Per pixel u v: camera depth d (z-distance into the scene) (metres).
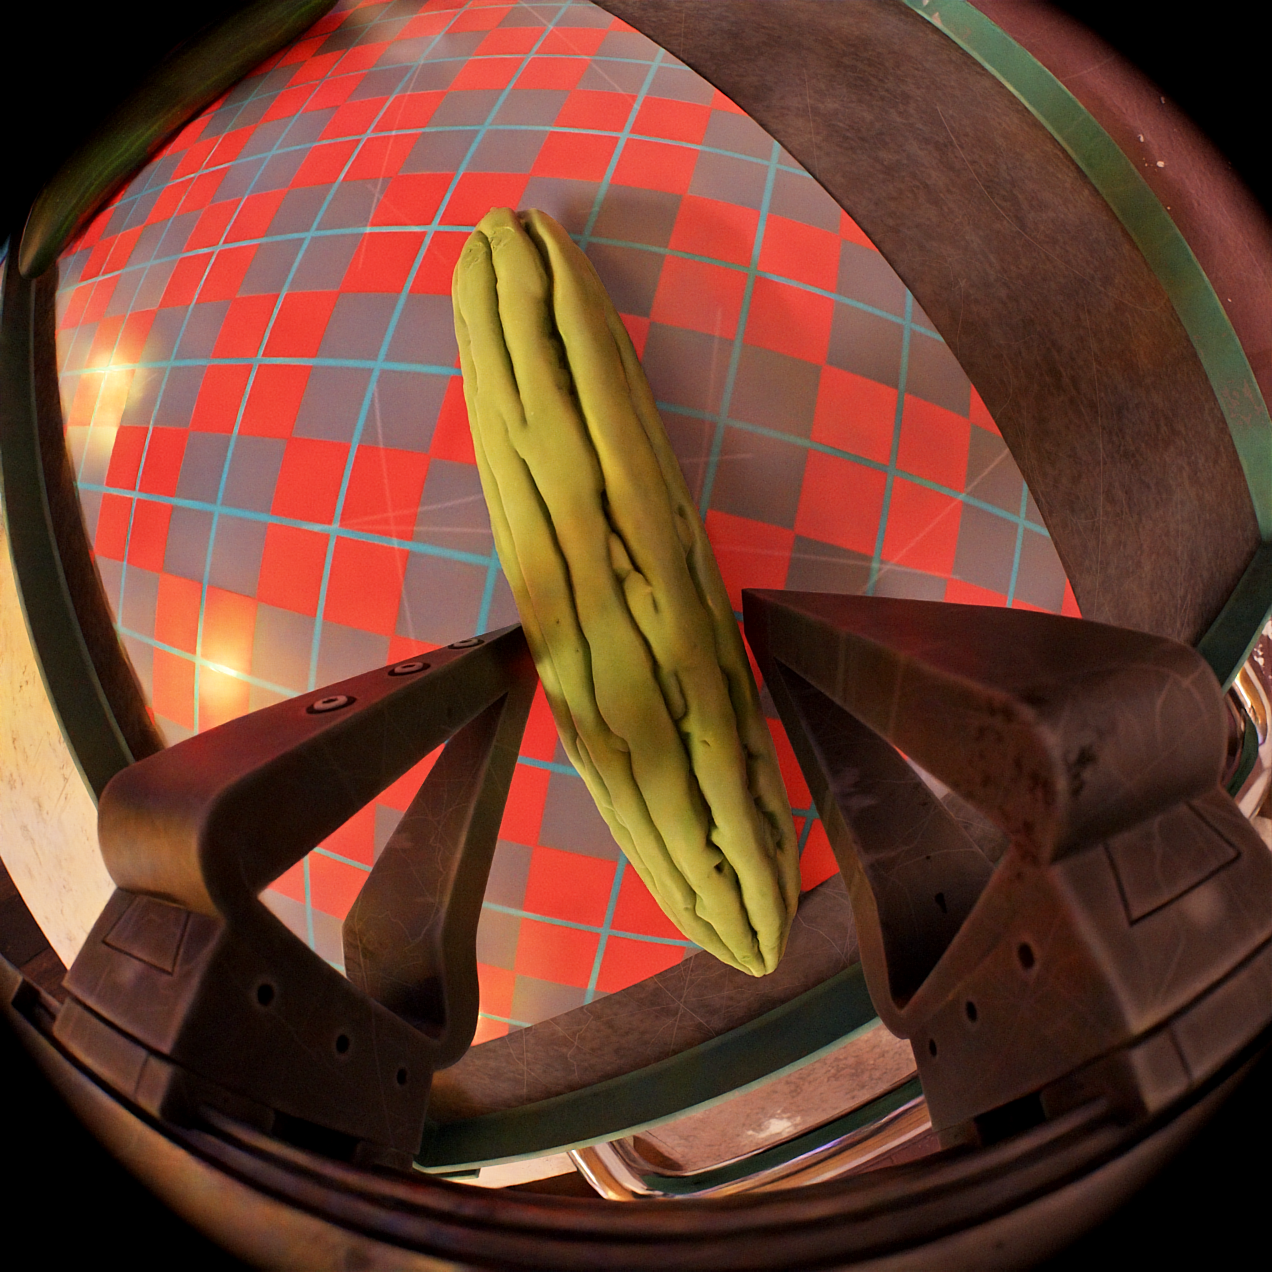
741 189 0.106
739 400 0.111
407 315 0.107
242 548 0.110
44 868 0.220
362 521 0.111
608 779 0.083
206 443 0.107
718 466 0.112
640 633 0.078
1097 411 0.115
